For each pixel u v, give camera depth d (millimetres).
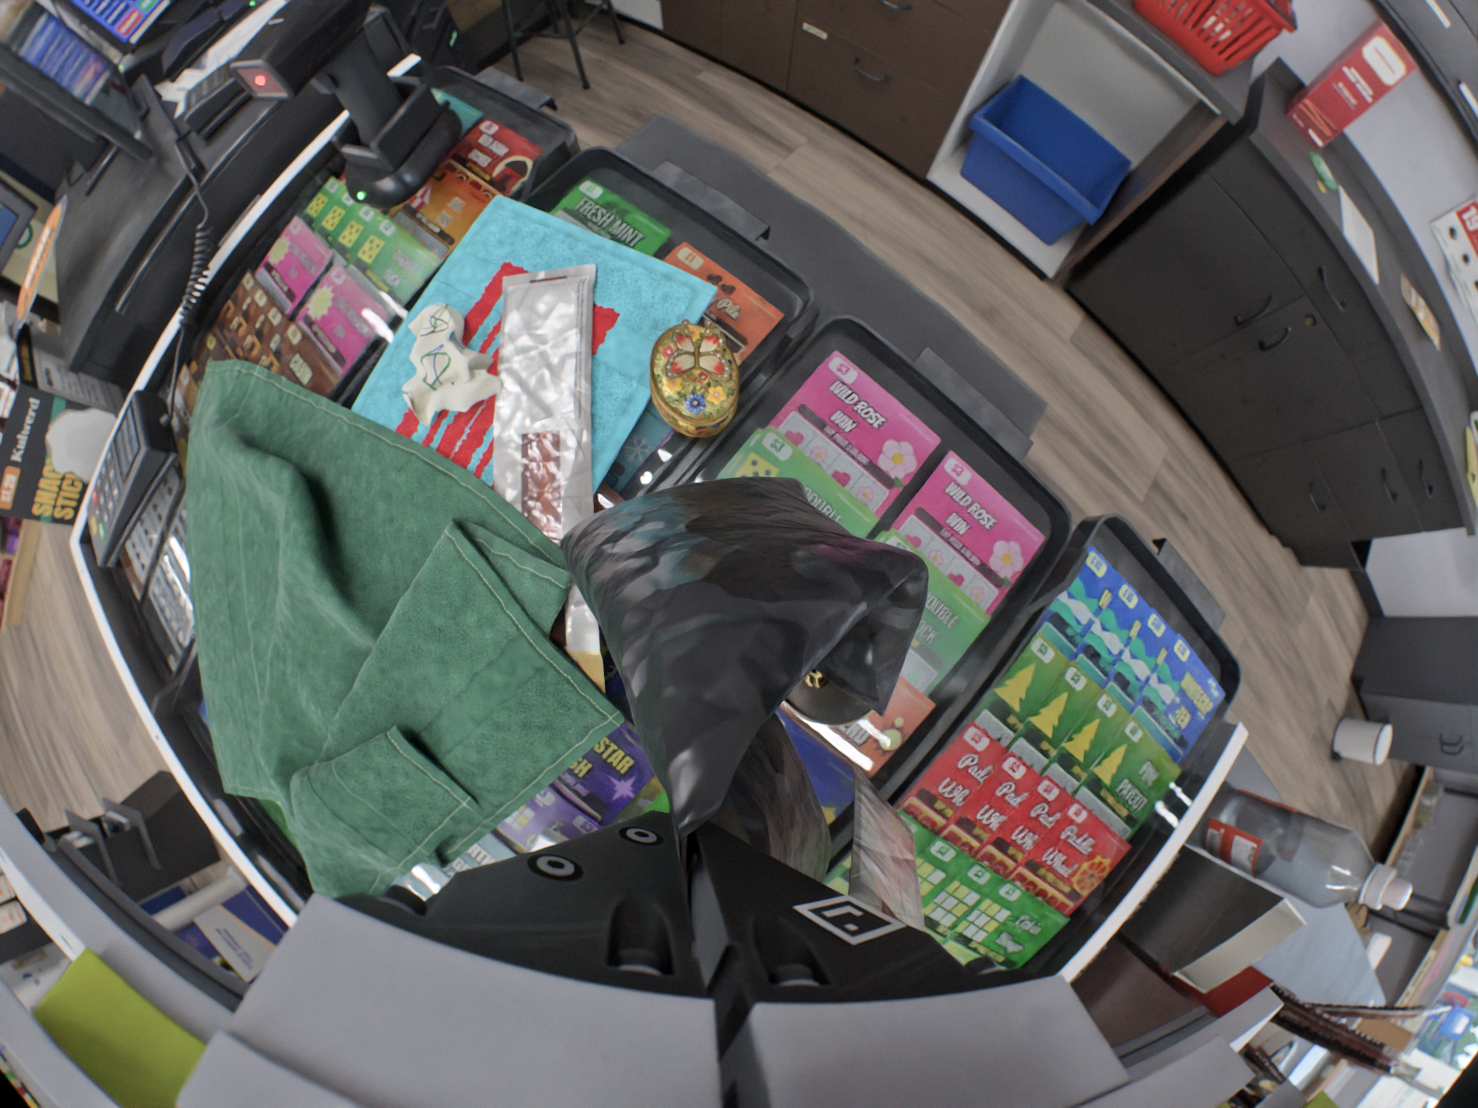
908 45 984
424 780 291
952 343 1392
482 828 306
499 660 304
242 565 324
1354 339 644
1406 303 510
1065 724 360
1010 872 348
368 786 276
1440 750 757
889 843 259
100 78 196
